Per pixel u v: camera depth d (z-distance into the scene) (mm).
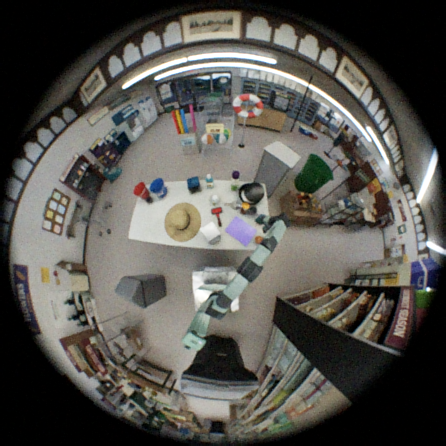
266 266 1586
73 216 935
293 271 1542
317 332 367
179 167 2150
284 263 1590
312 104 2099
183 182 1147
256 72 1360
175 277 1528
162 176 2092
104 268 1439
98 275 1348
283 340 843
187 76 1670
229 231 981
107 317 959
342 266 1469
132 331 840
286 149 1187
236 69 1432
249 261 466
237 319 1325
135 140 2904
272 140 2534
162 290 1339
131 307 1253
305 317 633
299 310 779
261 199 1025
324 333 289
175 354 947
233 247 951
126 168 2305
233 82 2337
